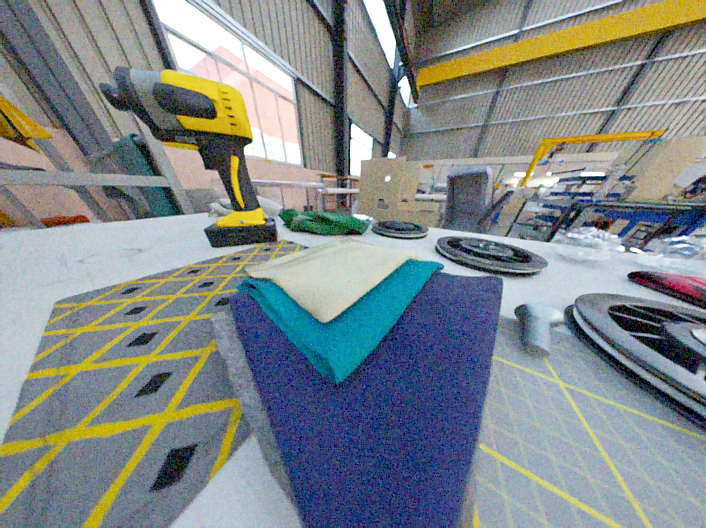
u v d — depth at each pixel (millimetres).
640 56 7273
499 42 8956
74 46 1757
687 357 82
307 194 2368
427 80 10379
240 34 2833
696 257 1548
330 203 6534
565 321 122
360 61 6119
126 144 540
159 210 682
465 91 10361
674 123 7541
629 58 7413
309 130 4856
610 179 1746
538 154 7669
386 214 2292
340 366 56
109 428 61
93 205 1134
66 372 79
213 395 72
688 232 1956
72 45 1747
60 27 1678
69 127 1612
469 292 109
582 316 106
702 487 51
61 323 106
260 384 58
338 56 4777
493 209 957
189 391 73
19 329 101
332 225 310
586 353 94
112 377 78
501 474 53
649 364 75
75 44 1759
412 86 9683
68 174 373
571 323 114
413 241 300
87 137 1702
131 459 55
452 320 85
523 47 8171
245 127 201
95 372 79
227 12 2714
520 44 8176
